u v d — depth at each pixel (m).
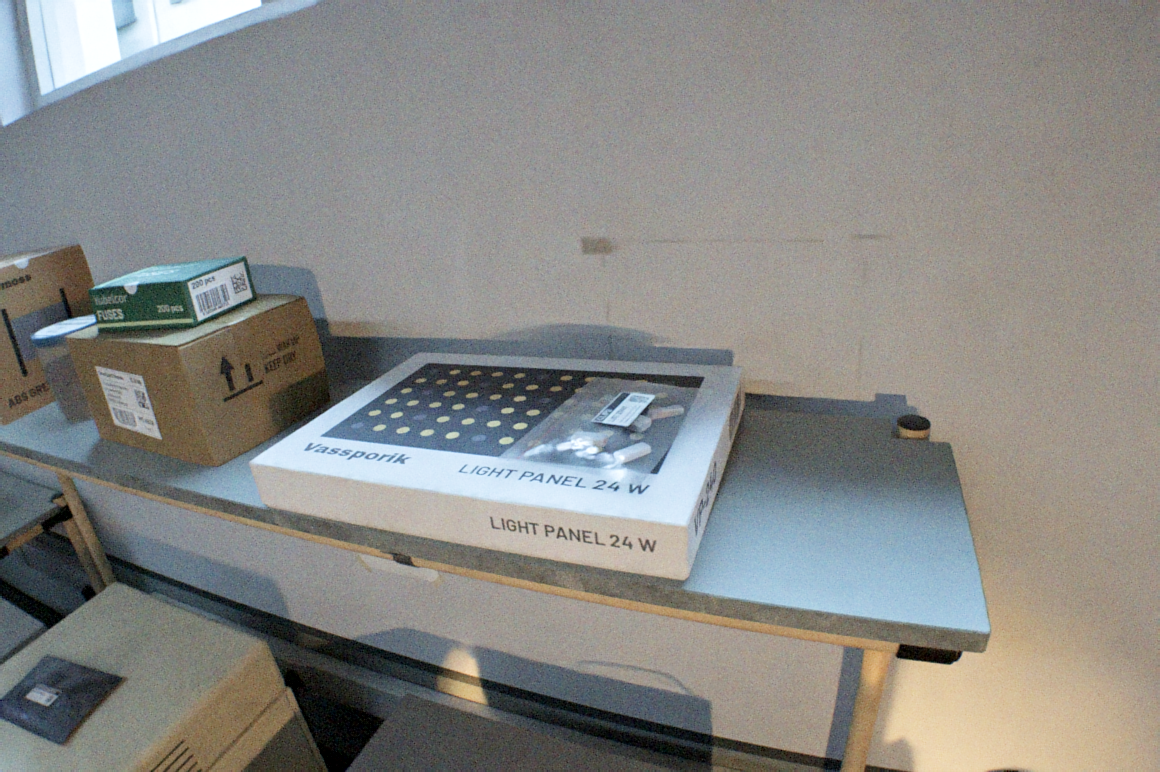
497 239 0.700
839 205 0.555
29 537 1.223
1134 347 0.495
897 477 0.483
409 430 0.545
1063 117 0.455
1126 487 0.540
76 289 0.885
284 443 0.545
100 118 0.869
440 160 0.688
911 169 0.520
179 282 0.597
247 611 1.241
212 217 0.852
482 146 0.663
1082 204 0.473
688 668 0.841
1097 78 0.431
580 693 0.944
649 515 0.397
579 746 0.725
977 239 0.520
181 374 0.574
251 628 1.264
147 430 0.645
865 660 0.651
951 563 0.385
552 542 0.428
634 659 0.872
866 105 0.514
